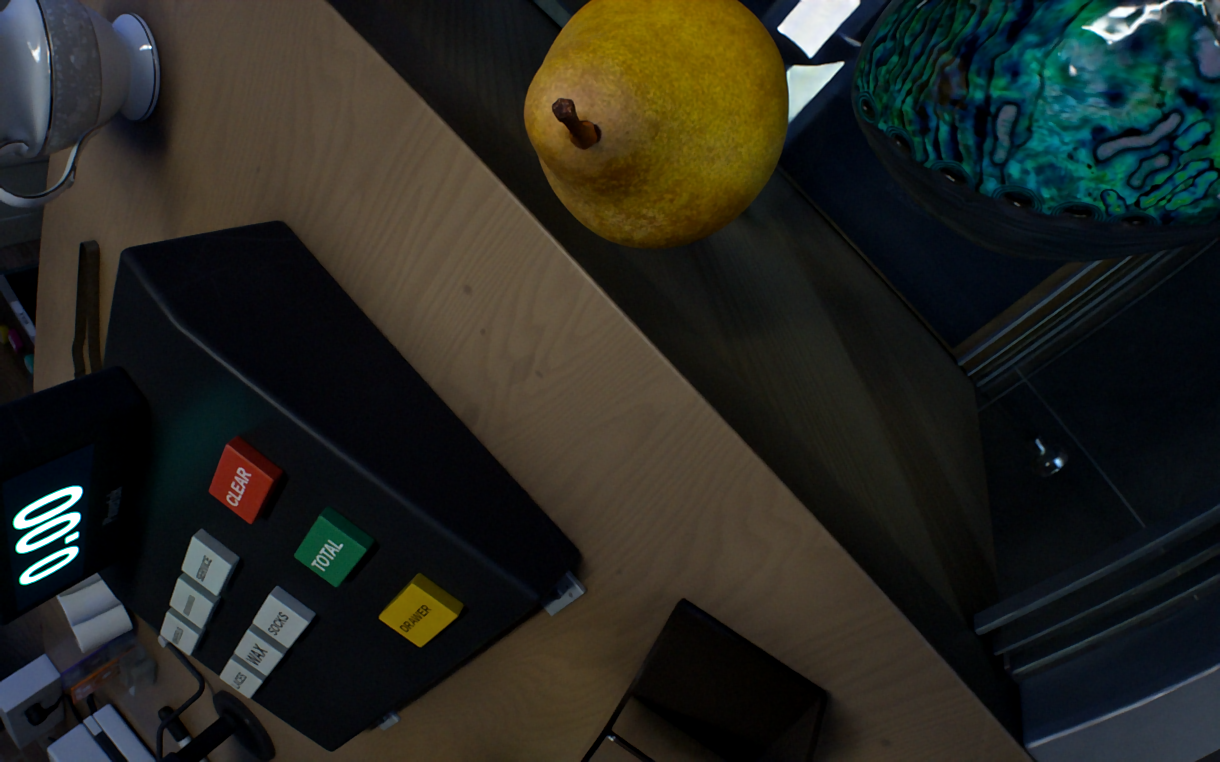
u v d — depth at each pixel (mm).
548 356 268
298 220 307
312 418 254
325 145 281
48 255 454
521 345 273
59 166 401
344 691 371
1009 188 152
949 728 247
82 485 277
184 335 242
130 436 281
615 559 294
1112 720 213
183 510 313
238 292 267
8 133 261
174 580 360
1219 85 113
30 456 231
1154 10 114
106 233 398
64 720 1271
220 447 274
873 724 263
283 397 251
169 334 244
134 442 287
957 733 246
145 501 320
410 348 303
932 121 158
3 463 220
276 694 406
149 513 326
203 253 267
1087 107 131
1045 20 129
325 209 296
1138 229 144
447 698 405
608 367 257
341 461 255
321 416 257
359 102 264
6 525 248
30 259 2221
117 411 261
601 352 256
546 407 279
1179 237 145
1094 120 131
